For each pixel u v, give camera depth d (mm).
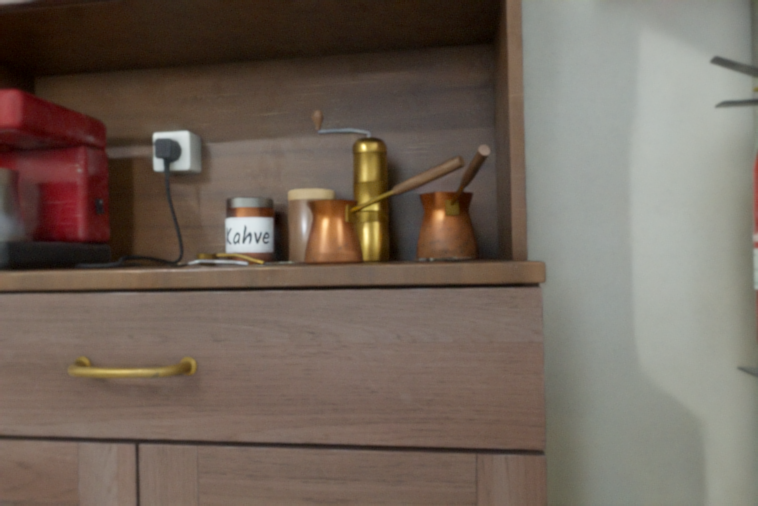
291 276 622
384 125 999
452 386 597
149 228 1063
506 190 772
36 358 668
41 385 667
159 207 1060
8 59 998
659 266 940
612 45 953
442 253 816
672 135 938
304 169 1020
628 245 948
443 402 598
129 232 1069
